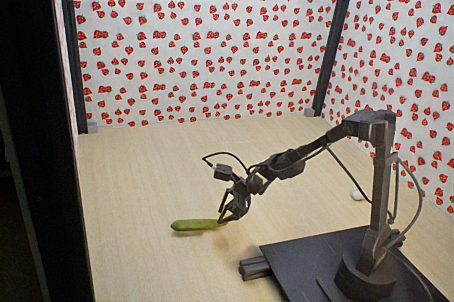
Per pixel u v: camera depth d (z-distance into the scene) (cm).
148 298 88.7
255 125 174.3
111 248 101.2
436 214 127.3
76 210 32.7
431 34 125.0
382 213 80.2
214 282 94.5
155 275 94.7
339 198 130.3
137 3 137.4
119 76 149.4
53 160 29.7
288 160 91.6
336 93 175.6
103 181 126.8
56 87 26.7
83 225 34.7
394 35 139.7
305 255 99.0
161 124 166.8
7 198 226.8
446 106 122.3
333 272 93.6
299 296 87.5
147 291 90.4
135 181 128.4
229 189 110.0
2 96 25.9
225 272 97.6
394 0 138.2
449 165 123.4
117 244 102.6
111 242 103.1
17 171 29.1
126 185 126.0
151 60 150.2
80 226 33.8
